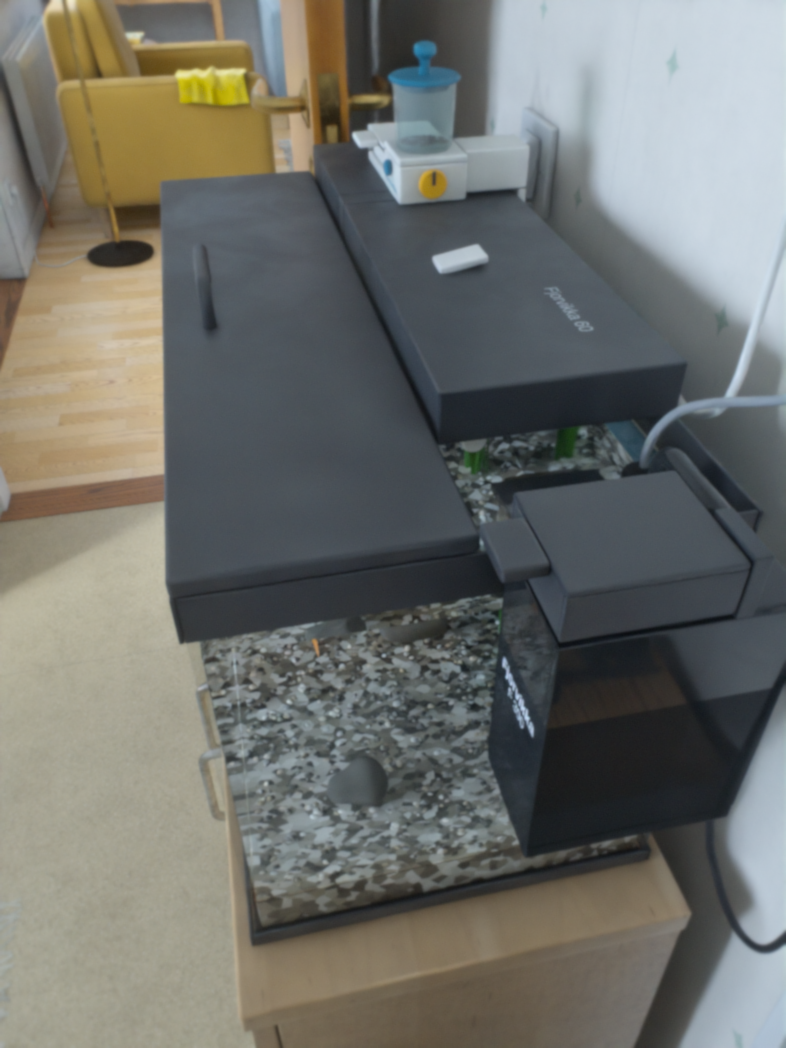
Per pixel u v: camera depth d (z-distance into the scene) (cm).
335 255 69.4
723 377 59.8
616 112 69.8
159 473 229.2
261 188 82.8
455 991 63.7
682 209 62.1
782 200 51.2
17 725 164.2
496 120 98.0
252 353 56.3
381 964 60.5
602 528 37.6
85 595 192.2
